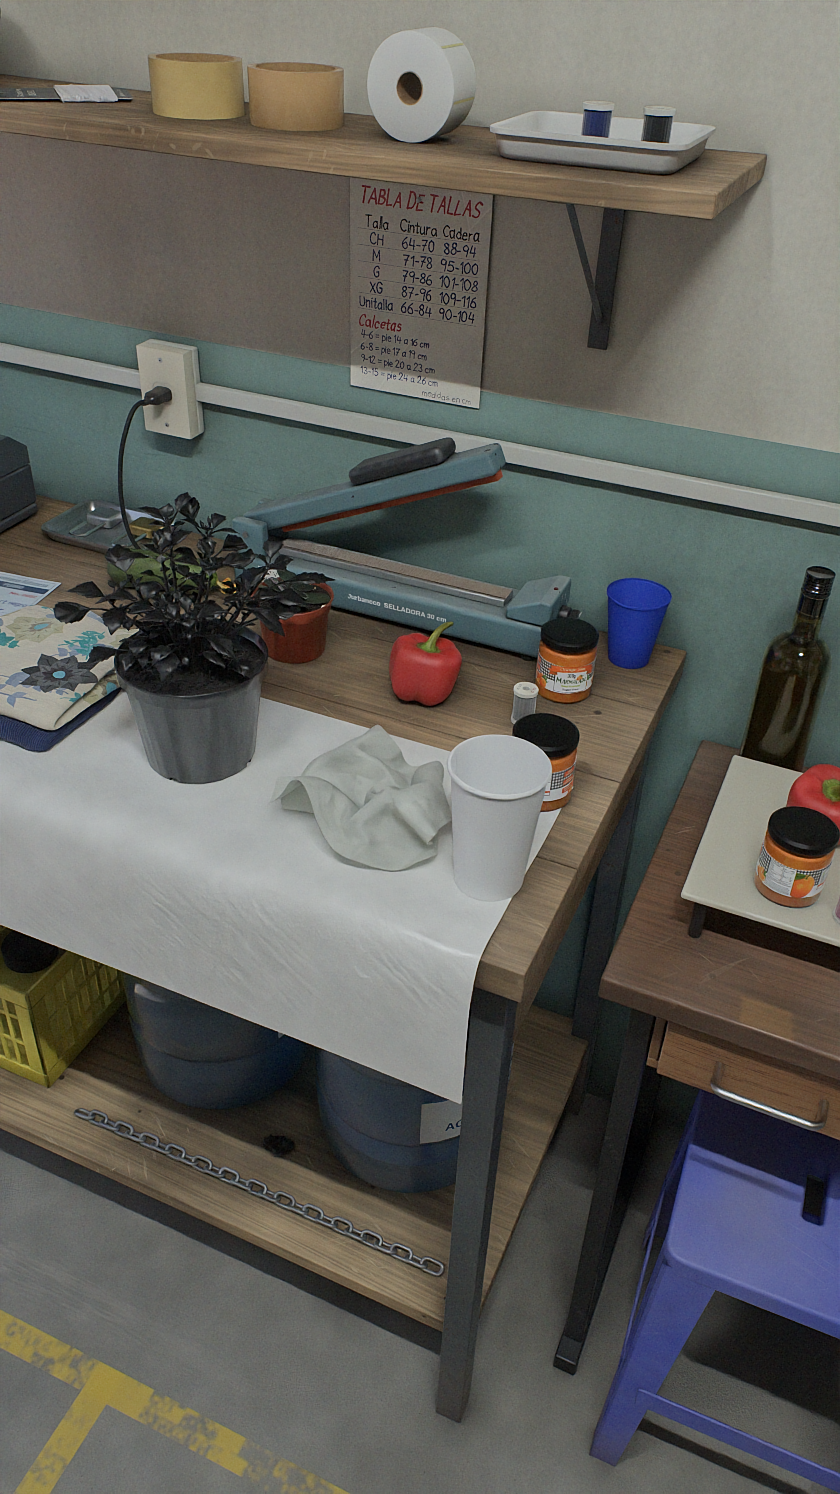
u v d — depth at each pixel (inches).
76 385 62.01
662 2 41.88
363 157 40.13
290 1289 64.19
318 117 43.72
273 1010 43.07
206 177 52.62
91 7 50.72
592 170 38.92
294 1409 59.13
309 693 50.76
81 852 43.09
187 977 44.27
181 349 57.10
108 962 46.07
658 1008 43.45
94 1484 56.15
